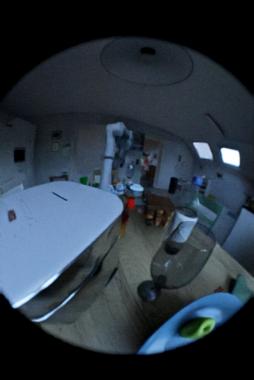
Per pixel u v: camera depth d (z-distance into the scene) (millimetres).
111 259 146
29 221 77
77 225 97
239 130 855
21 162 1341
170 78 187
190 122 1871
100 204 151
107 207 145
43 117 1577
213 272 188
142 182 4678
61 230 84
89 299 89
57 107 1371
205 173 3861
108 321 82
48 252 55
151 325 71
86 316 82
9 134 569
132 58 114
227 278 133
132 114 2263
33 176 2055
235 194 2416
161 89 937
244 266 291
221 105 614
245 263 298
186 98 961
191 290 152
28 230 65
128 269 241
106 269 133
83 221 106
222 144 2069
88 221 108
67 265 54
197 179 222
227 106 525
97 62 332
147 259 282
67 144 2319
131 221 484
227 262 202
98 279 110
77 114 2028
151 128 3000
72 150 2456
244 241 422
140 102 1540
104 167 423
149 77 222
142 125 2859
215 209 644
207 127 1698
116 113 2259
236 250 487
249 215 425
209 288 134
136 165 3004
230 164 2405
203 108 1017
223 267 189
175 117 1899
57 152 2288
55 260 51
